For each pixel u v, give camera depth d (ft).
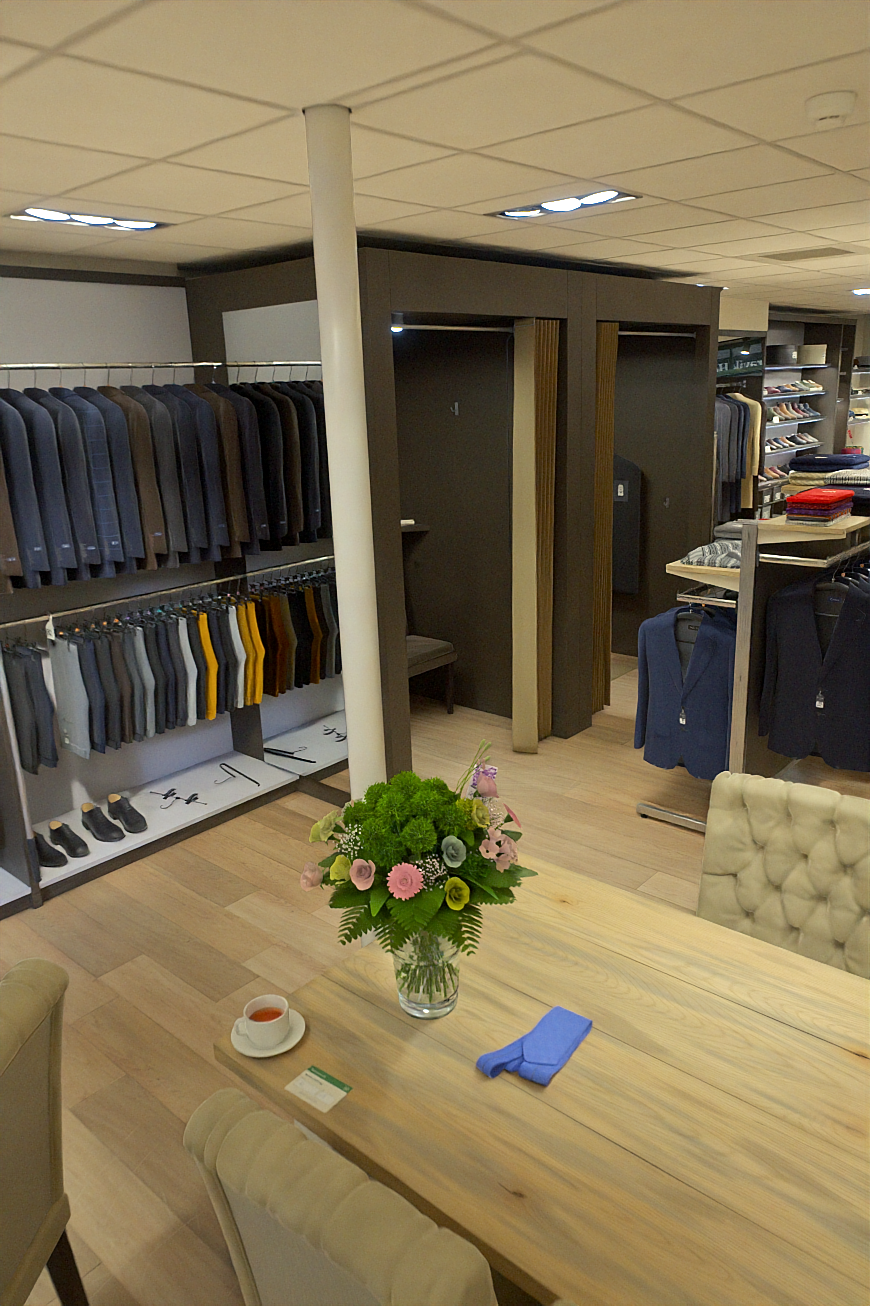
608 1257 4.420
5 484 11.375
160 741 15.665
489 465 17.701
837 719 12.242
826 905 7.610
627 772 16.041
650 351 20.583
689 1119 5.222
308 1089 5.552
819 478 15.595
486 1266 3.706
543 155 8.657
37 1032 5.597
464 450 18.023
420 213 11.290
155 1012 10.263
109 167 8.468
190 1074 9.305
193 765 16.231
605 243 14.401
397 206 10.811
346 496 7.662
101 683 13.490
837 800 7.440
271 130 7.474
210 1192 4.634
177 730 15.886
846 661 11.979
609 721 18.465
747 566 12.272
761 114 7.574
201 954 11.295
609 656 18.810
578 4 5.219
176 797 14.835
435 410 18.276
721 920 8.032
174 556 13.350
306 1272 4.338
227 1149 4.286
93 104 6.639
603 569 18.012
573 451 16.263
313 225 7.172
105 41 5.480
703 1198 4.717
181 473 13.340
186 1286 7.090
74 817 14.388
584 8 5.278
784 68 6.450
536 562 15.821
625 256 16.016
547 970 6.595
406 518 19.488
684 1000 6.221
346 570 7.846
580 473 16.538
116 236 12.060
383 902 5.535
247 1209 4.487
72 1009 10.369
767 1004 6.149
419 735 18.121
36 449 11.619
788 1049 5.732
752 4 5.315
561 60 6.096
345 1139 5.179
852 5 5.387
